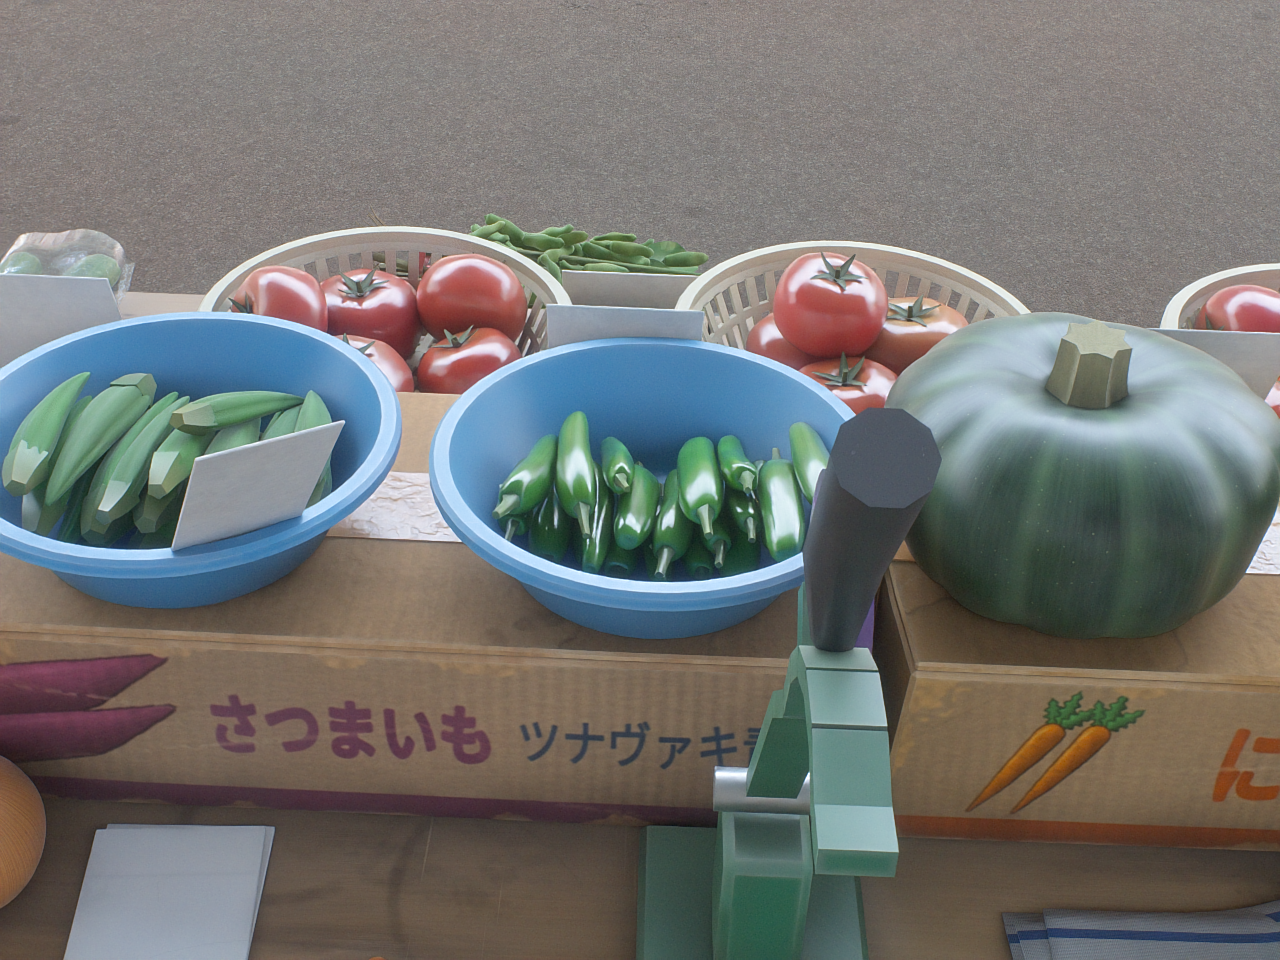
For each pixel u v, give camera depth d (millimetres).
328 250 1032
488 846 722
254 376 765
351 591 701
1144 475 639
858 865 387
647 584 623
